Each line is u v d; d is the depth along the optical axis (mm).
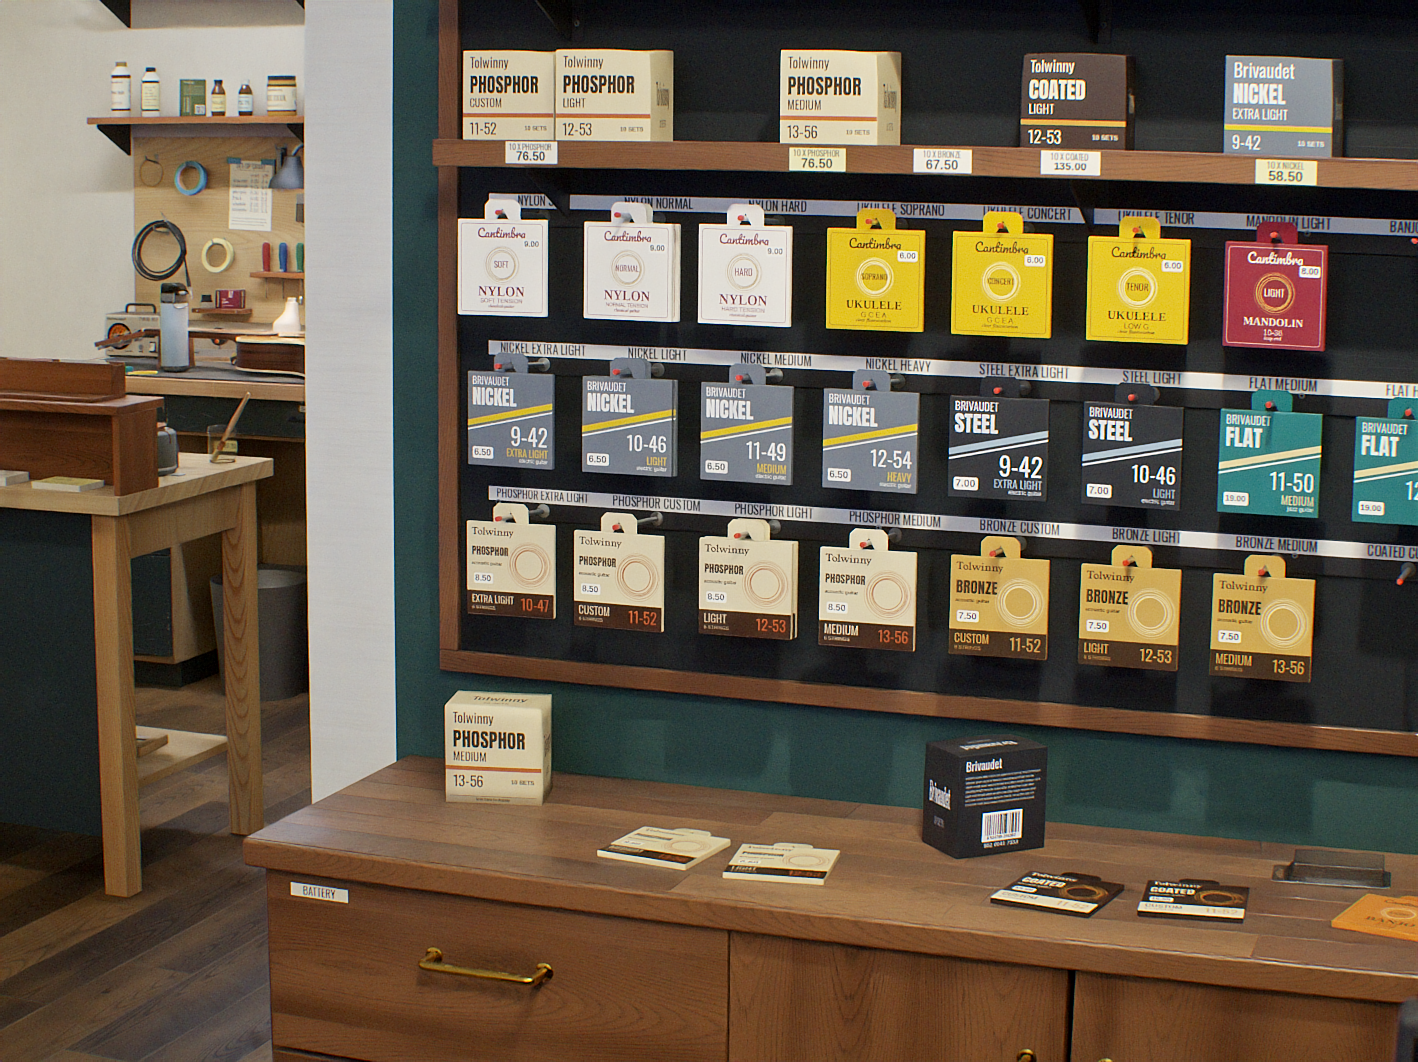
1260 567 2591
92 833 5474
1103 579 2656
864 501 2843
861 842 2751
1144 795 2796
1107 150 2540
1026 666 2802
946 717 2865
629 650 2967
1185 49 2650
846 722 2908
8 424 5511
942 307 2782
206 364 7567
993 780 2691
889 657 2857
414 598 3081
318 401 3092
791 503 2873
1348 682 2678
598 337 2929
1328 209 2620
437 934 2675
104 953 5061
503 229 2818
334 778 3155
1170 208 2679
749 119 2830
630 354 2912
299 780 6437
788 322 2717
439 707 3089
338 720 3142
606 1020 2618
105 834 5430
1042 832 2727
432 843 2729
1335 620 2675
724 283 2741
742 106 2831
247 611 5862
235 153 7740
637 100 2744
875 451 2711
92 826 5472
